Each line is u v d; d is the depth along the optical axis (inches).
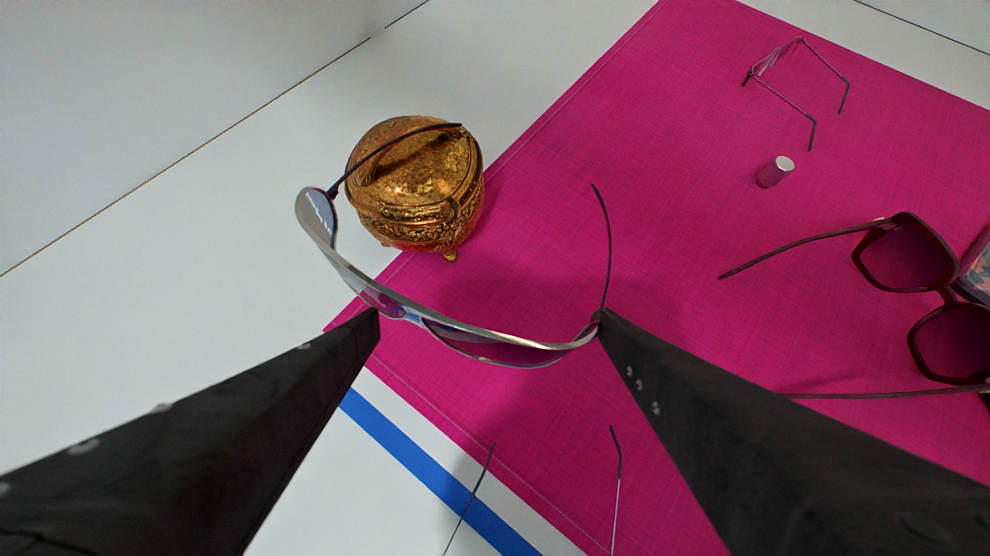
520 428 10.35
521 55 17.20
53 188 11.20
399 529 9.25
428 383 10.72
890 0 20.13
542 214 13.44
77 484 2.20
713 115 16.18
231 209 12.83
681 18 19.10
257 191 13.21
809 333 12.08
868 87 17.62
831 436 2.77
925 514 2.08
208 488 2.44
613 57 17.45
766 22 19.40
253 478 2.90
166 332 10.94
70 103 10.45
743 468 2.70
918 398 11.38
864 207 14.47
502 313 11.75
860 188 14.88
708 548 9.41
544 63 17.06
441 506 9.51
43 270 11.52
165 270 11.75
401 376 10.75
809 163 15.30
